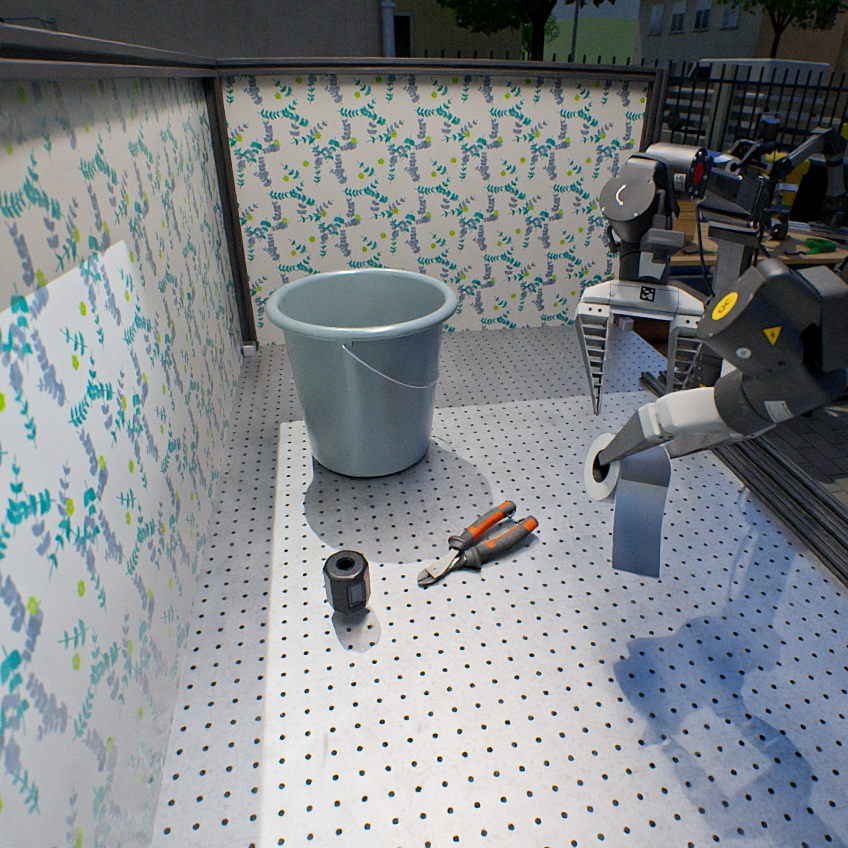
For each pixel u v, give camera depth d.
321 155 1.191
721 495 0.914
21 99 0.380
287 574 0.763
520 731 0.582
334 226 1.272
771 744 0.565
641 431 0.495
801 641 0.673
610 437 0.597
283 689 0.619
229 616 0.701
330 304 0.995
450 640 0.679
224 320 1.120
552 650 0.669
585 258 1.426
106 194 0.533
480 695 0.617
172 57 0.704
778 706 0.601
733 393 0.455
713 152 4.142
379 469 0.928
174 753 0.553
